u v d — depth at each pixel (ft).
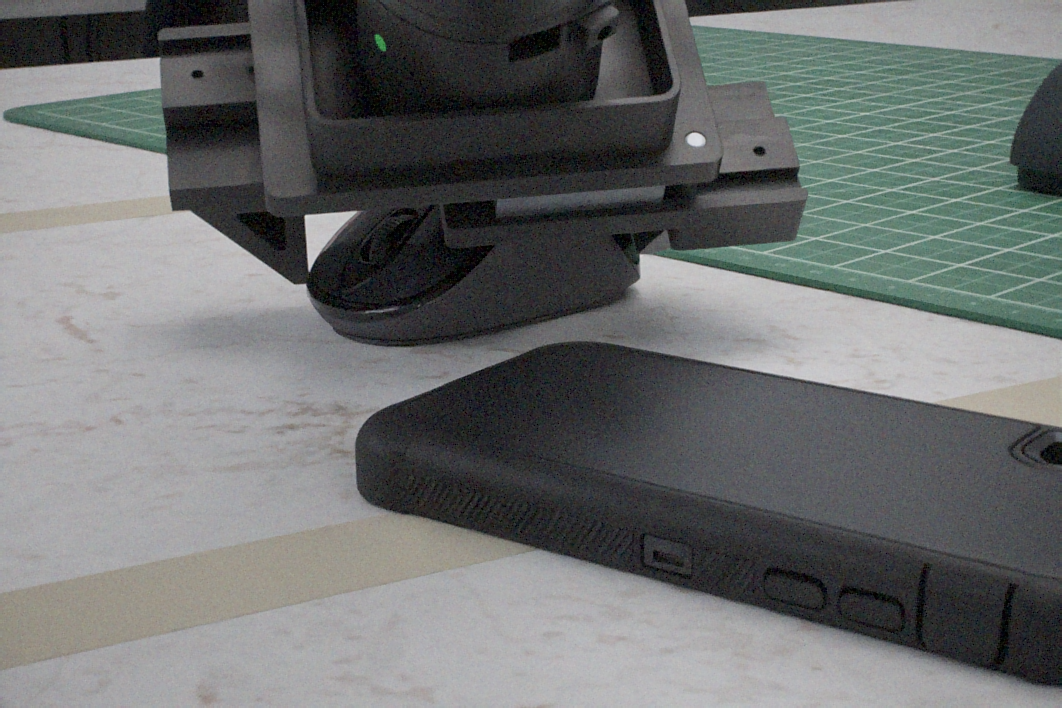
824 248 1.805
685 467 1.092
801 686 0.930
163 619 1.016
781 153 1.492
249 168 1.487
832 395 1.220
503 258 1.533
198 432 1.323
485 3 1.266
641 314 1.613
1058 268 1.715
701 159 1.411
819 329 1.559
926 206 1.985
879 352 1.492
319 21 1.467
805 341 1.525
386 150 1.361
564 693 0.926
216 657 0.971
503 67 1.320
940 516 1.011
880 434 1.144
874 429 1.153
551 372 1.279
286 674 0.951
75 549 1.116
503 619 1.011
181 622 1.012
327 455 1.272
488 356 1.496
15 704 0.923
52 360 1.502
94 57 7.483
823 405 1.200
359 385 1.426
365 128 1.338
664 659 0.961
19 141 2.508
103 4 5.979
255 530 1.141
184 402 1.391
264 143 1.396
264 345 1.536
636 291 1.689
